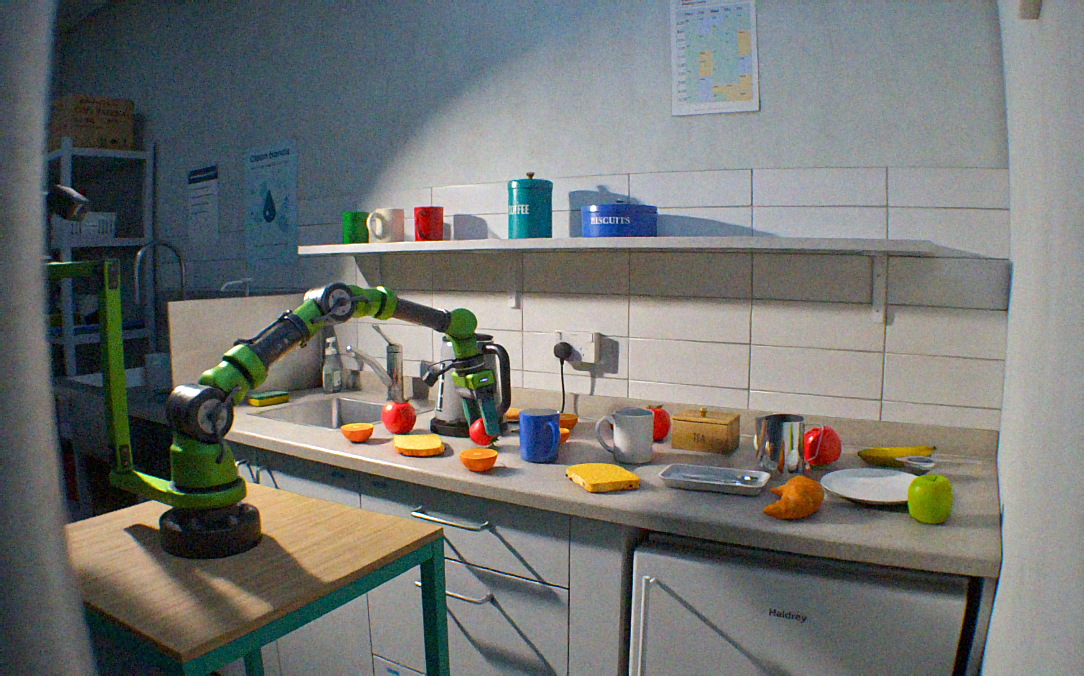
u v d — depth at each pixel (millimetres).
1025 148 905
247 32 2508
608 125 1813
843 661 1053
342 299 1299
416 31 2096
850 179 1527
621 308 1848
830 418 1585
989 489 1208
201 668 819
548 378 1977
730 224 1682
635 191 1796
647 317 1814
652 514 1190
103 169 3020
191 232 2770
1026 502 702
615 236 1627
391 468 1478
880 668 1022
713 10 1637
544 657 1355
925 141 1430
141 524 1213
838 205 1548
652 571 1215
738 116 1641
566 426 1749
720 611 1157
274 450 1672
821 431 1322
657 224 1776
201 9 2659
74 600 104
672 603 1201
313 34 2324
